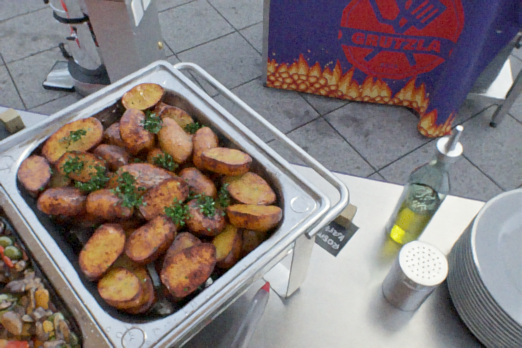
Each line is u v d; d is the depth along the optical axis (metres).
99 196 0.494
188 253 0.470
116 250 0.464
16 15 2.586
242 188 0.540
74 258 0.500
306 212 0.509
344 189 0.549
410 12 1.738
